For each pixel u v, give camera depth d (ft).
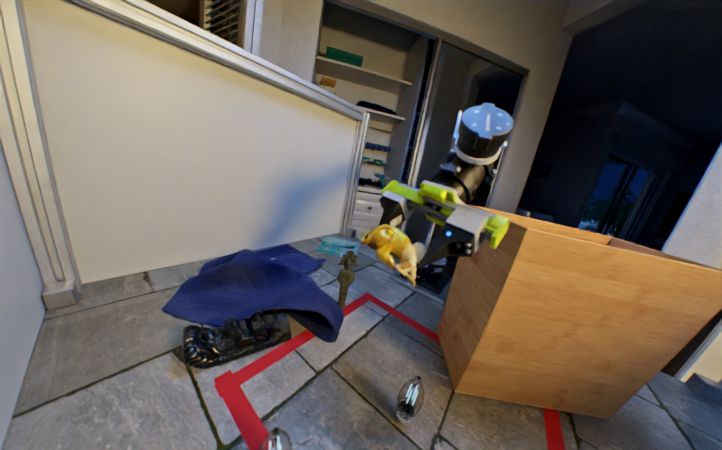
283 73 1.796
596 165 8.424
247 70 1.592
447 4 3.868
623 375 0.916
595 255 0.760
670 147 9.098
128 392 0.778
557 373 0.959
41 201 0.982
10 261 0.783
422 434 0.863
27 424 0.608
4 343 0.657
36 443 0.575
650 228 10.714
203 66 1.432
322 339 1.292
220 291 1.468
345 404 0.940
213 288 1.452
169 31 1.153
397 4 3.720
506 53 4.388
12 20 0.755
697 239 1.870
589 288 0.804
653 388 1.268
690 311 0.773
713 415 1.111
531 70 4.618
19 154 0.875
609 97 7.462
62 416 0.652
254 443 0.728
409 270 0.786
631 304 0.800
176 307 1.260
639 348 0.859
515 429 0.928
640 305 0.796
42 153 0.928
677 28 4.129
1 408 0.578
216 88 1.543
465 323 1.126
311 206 2.760
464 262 1.294
